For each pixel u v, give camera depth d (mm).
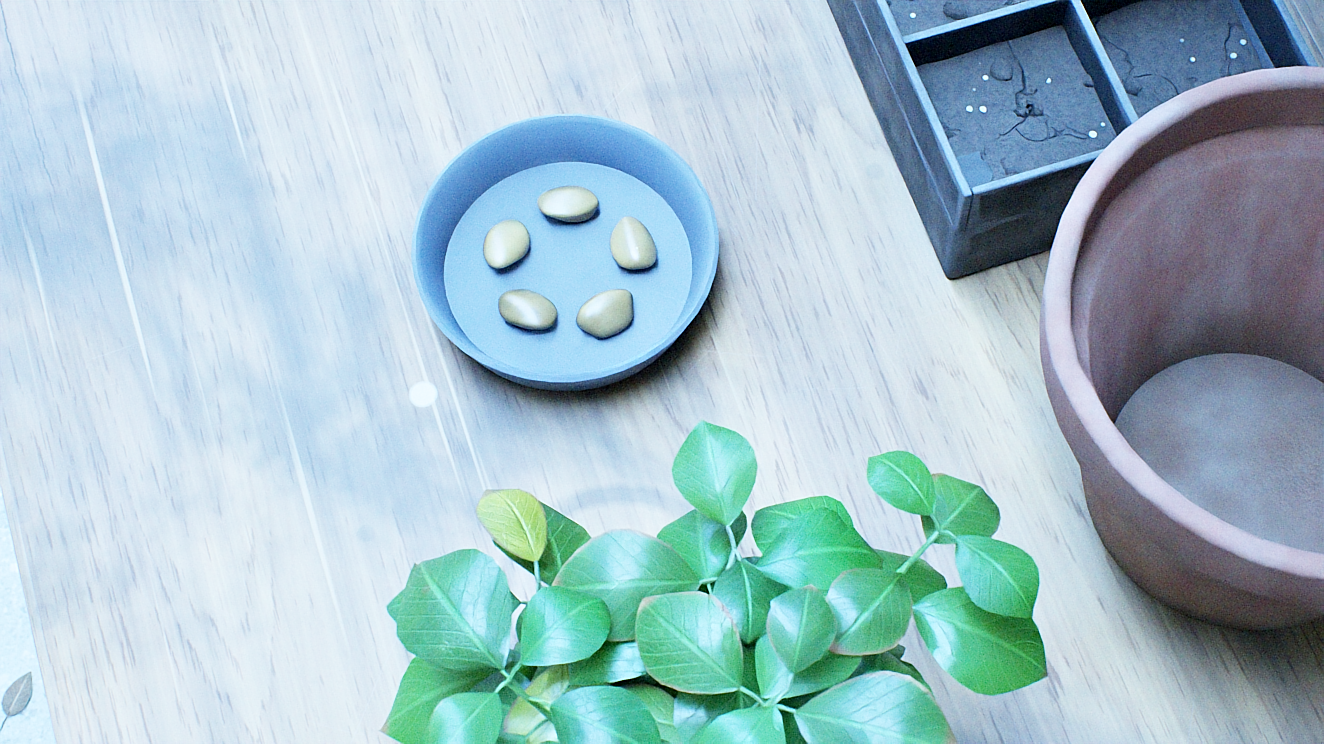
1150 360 703
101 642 687
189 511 705
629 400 719
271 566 697
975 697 675
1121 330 671
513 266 735
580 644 543
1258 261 679
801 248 742
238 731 674
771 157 757
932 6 735
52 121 768
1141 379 708
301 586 694
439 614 553
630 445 712
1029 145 714
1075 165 688
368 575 695
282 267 742
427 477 709
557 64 775
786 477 707
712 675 532
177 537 701
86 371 727
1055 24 731
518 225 736
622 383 722
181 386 724
